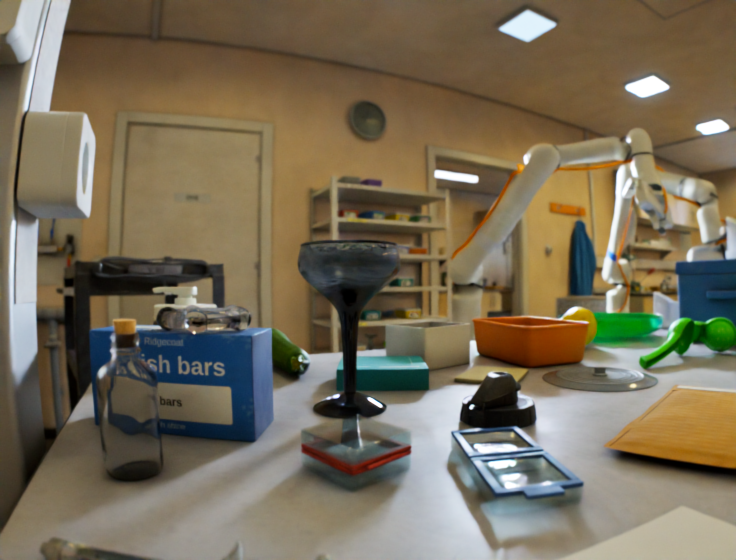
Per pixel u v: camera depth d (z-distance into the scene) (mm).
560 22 2492
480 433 310
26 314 276
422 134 3532
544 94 3662
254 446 320
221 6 2408
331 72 3214
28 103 252
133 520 195
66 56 2428
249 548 181
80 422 344
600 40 2637
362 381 505
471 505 221
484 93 3744
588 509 200
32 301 288
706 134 4126
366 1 2425
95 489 224
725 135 4056
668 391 403
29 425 262
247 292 2924
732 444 223
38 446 277
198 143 2806
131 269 1462
